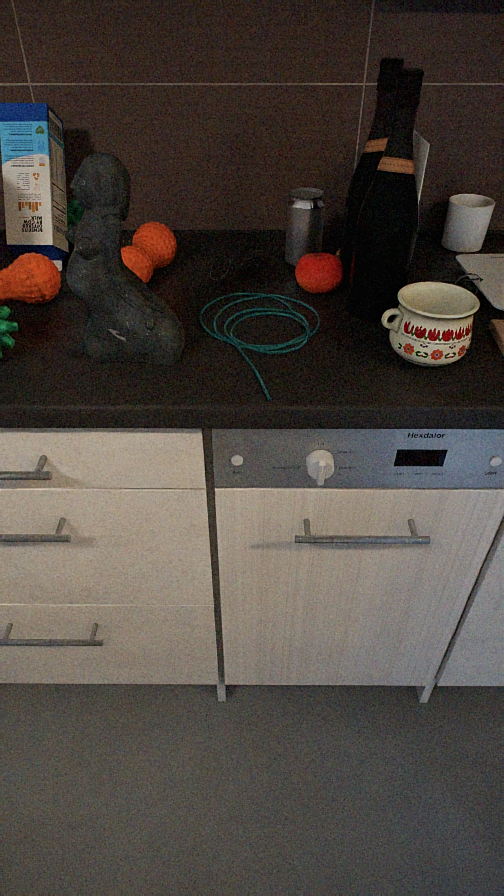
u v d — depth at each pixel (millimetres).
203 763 1193
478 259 1021
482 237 1079
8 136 951
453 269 1031
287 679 1186
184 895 1022
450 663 1140
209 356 800
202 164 1097
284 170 1103
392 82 790
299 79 1006
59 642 1023
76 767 1187
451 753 1207
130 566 946
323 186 1121
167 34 965
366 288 840
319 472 760
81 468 803
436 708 1281
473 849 1075
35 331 856
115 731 1243
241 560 933
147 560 935
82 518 870
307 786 1159
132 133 1063
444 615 1031
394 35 964
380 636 1078
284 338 839
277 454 783
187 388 739
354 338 838
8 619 1050
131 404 712
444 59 985
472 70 995
